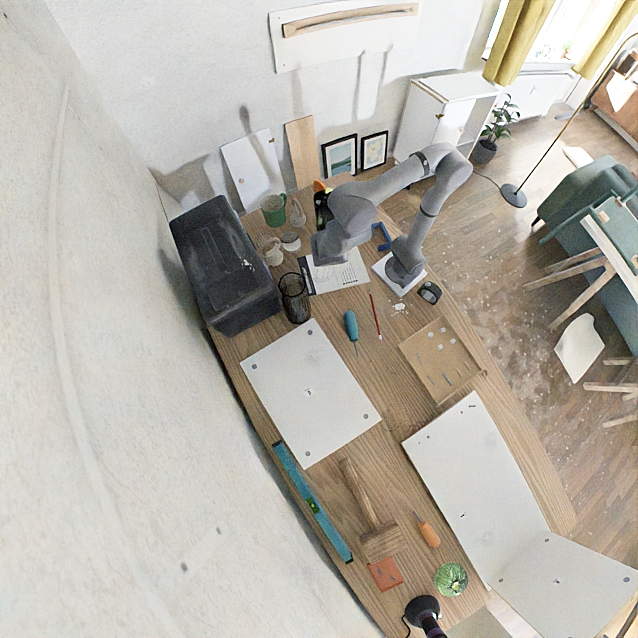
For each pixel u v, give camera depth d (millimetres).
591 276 1488
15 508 108
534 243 1800
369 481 716
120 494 212
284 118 1367
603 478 1234
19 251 214
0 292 173
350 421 755
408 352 823
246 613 245
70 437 192
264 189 1674
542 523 612
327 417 761
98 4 496
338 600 522
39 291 230
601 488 1214
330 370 802
